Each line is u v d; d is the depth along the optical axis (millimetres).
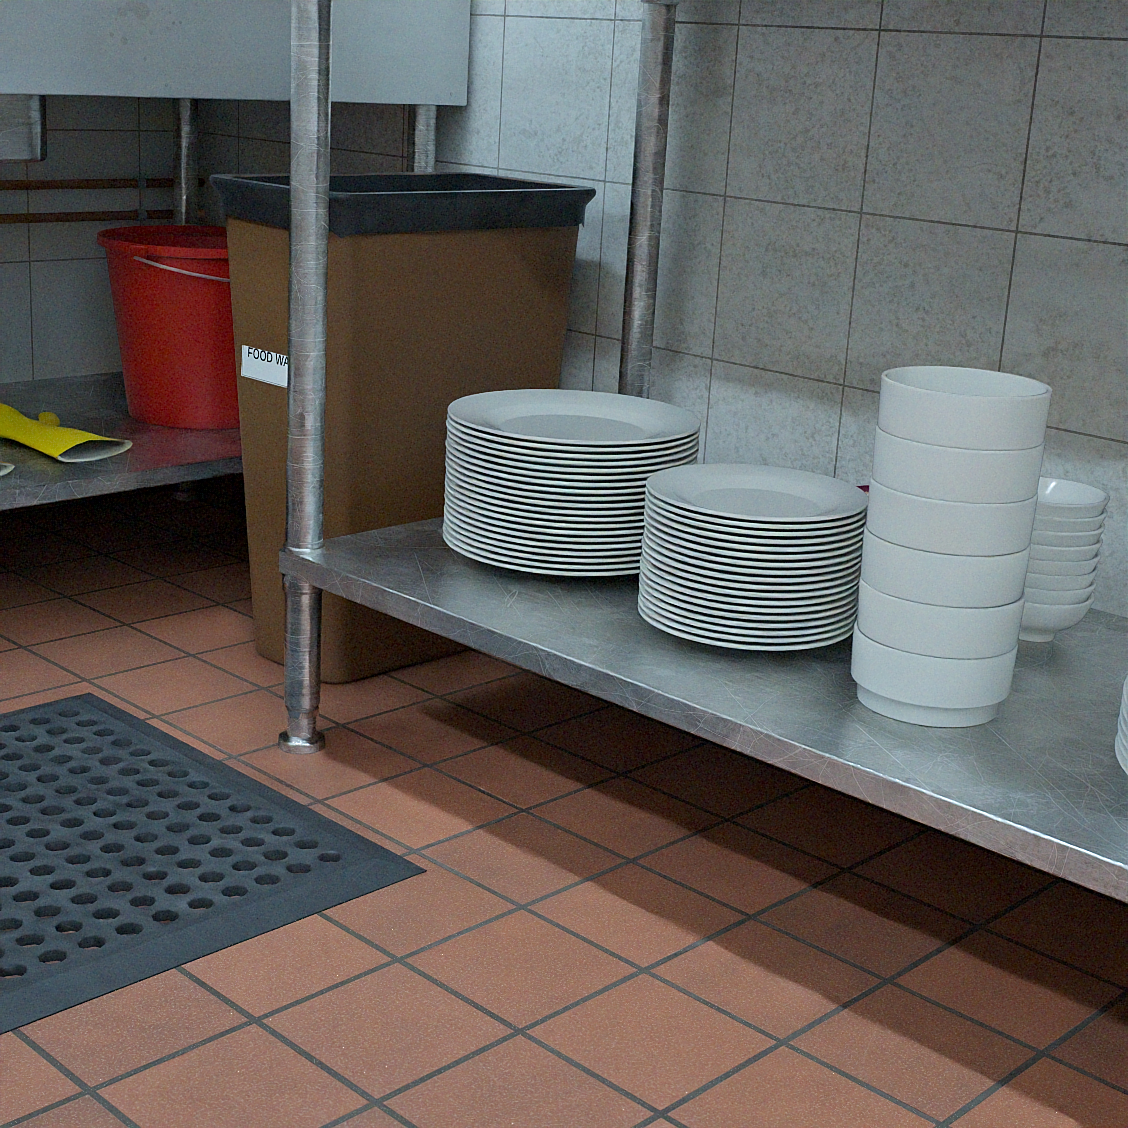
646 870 1688
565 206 2159
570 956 1518
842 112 1982
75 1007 1396
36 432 2270
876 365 2006
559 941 1543
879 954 1552
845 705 1505
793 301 2073
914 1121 1308
